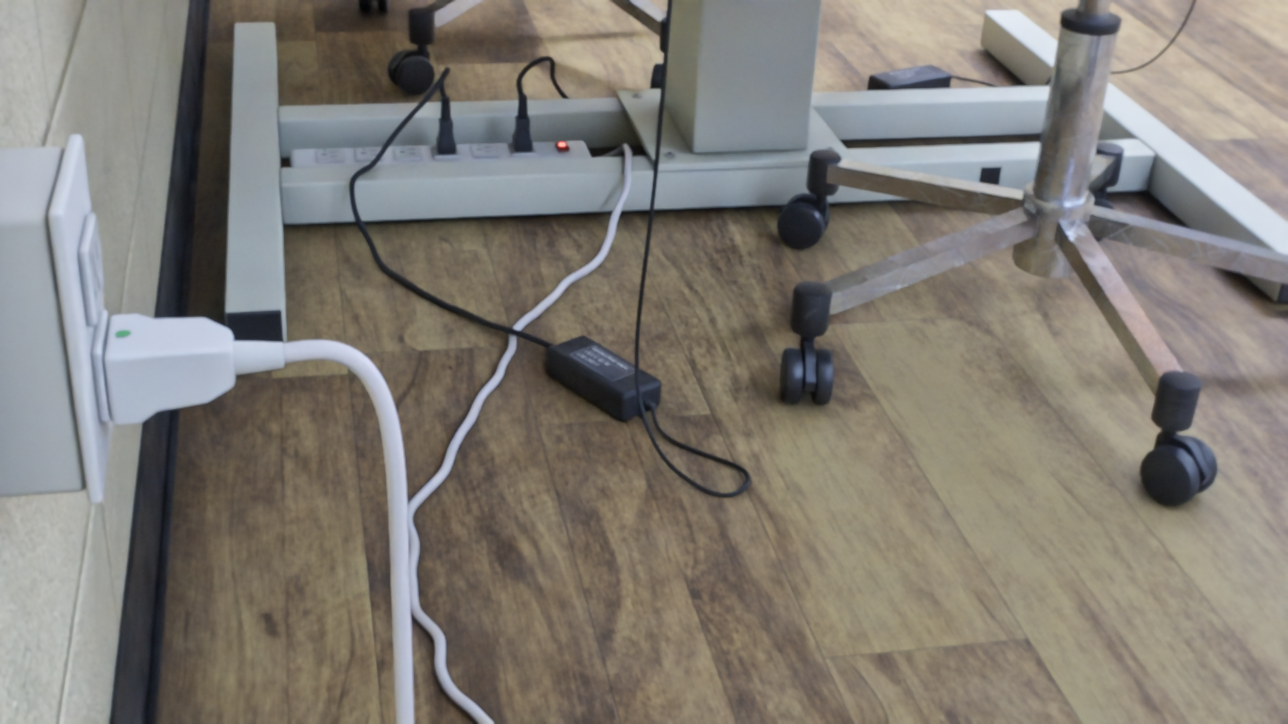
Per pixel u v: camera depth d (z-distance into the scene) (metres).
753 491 1.332
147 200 1.330
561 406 1.433
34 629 0.700
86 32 0.998
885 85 2.121
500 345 1.523
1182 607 1.224
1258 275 1.522
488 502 1.300
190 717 1.070
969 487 1.352
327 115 1.856
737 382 1.484
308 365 1.474
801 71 1.763
